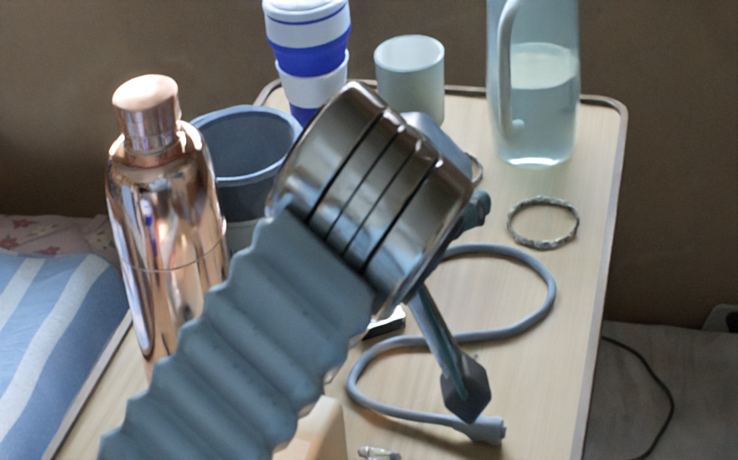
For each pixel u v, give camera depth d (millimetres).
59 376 1329
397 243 452
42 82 1682
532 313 918
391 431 841
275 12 1112
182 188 770
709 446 1298
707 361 1409
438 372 885
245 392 430
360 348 916
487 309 938
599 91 1436
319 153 455
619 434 1333
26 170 1777
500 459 809
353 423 851
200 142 788
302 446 744
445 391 523
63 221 1580
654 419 1343
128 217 775
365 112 464
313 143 455
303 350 440
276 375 436
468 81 1483
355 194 454
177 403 427
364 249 456
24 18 1634
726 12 1336
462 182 469
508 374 876
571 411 838
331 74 1143
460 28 1449
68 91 1676
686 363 1410
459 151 632
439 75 1105
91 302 1408
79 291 1396
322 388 443
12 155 1771
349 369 898
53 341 1333
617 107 1152
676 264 1527
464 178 473
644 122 1439
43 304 1374
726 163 1433
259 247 449
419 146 468
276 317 442
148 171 763
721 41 1356
